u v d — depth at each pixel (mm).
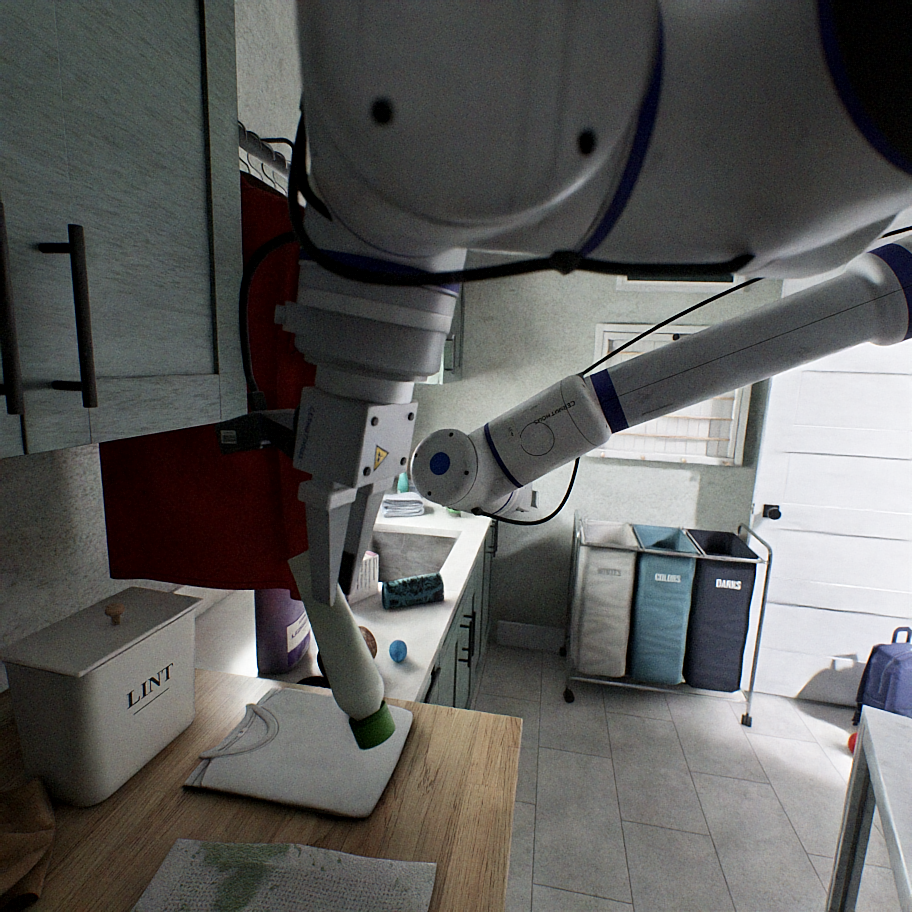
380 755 746
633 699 2546
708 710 2486
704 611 2349
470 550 1870
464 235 184
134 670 682
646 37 143
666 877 1661
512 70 136
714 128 184
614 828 1830
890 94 142
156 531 980
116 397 591
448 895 563
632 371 763
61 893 549
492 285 2689
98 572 1039
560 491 2800
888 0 132
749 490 2630
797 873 1692
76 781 640
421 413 2866
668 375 741
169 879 563
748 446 2597
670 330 2532
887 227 226
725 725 2385
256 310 878
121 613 704
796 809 1941
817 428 2377
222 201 750
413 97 132
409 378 320
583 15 137
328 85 132
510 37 134
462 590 1574
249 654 1171
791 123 168
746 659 2609
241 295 352
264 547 966
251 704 845
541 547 2869
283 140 1148
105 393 576
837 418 2362
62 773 643
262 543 964
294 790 675
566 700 2493
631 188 192
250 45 1408
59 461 940
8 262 424
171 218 666
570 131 143
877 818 1915
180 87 666
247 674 1098
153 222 637
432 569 2127
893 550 2400
